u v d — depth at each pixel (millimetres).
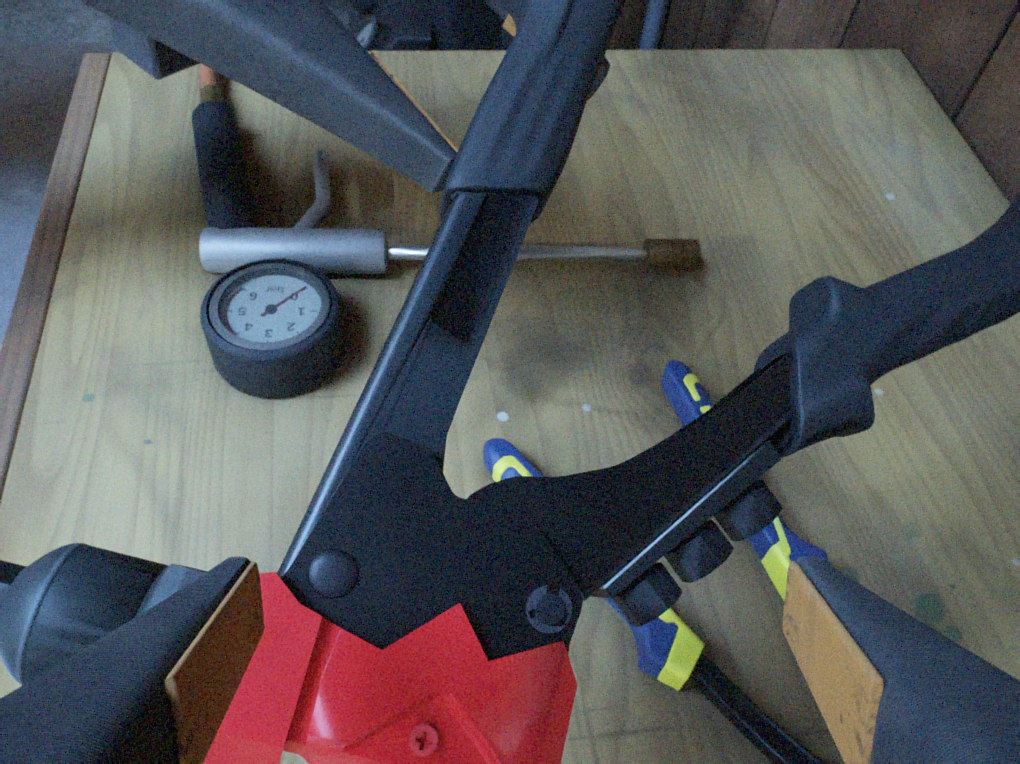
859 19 738
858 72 654
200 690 101
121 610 152
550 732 159
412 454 168
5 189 720
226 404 423
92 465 397
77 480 392
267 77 188
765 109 614
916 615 385
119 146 533
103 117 548
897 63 666
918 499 423
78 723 85
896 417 453
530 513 173
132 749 86
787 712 354
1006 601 393
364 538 163
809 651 114
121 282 466
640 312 484
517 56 196
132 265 474
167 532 380
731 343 475
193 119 523
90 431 408
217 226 464
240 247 457
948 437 448
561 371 453
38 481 390
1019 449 447
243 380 416
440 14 872
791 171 573
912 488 427
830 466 431
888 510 418
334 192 523
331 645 156
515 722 157
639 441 430
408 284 482
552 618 164
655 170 562
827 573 117
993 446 447
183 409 420
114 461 399
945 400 463
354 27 993
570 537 174
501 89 193
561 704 161
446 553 165
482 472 412
